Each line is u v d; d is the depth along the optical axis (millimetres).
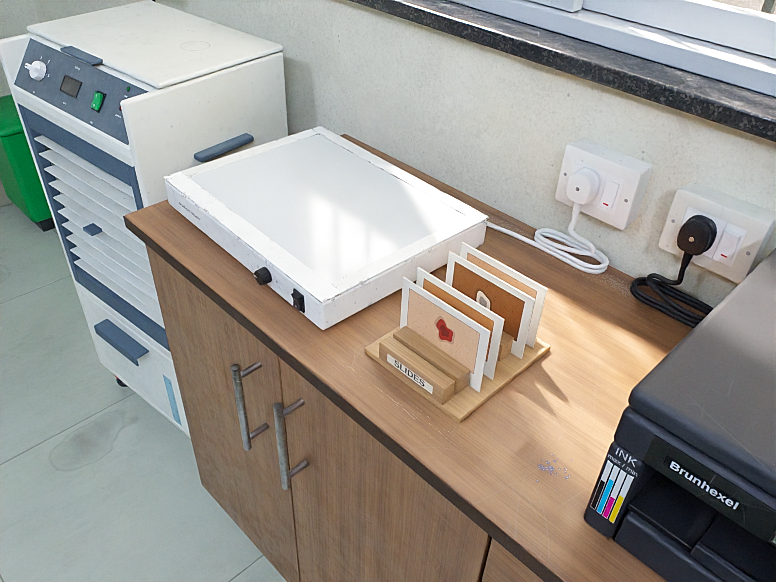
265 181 999
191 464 1551
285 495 1062
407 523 785
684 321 845
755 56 781
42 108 1192
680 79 783
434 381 706
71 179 1296
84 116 1118
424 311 741
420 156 1157
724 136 772
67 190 1326
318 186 993
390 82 1134
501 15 961
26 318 1932
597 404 734
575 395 744
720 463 478
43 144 1269
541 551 592
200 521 1436
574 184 879
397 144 1188
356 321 830
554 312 858
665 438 498
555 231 987
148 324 1352
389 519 817
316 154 1075
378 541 870
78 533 1403
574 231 927
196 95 1091
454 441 687
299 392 852
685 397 495
